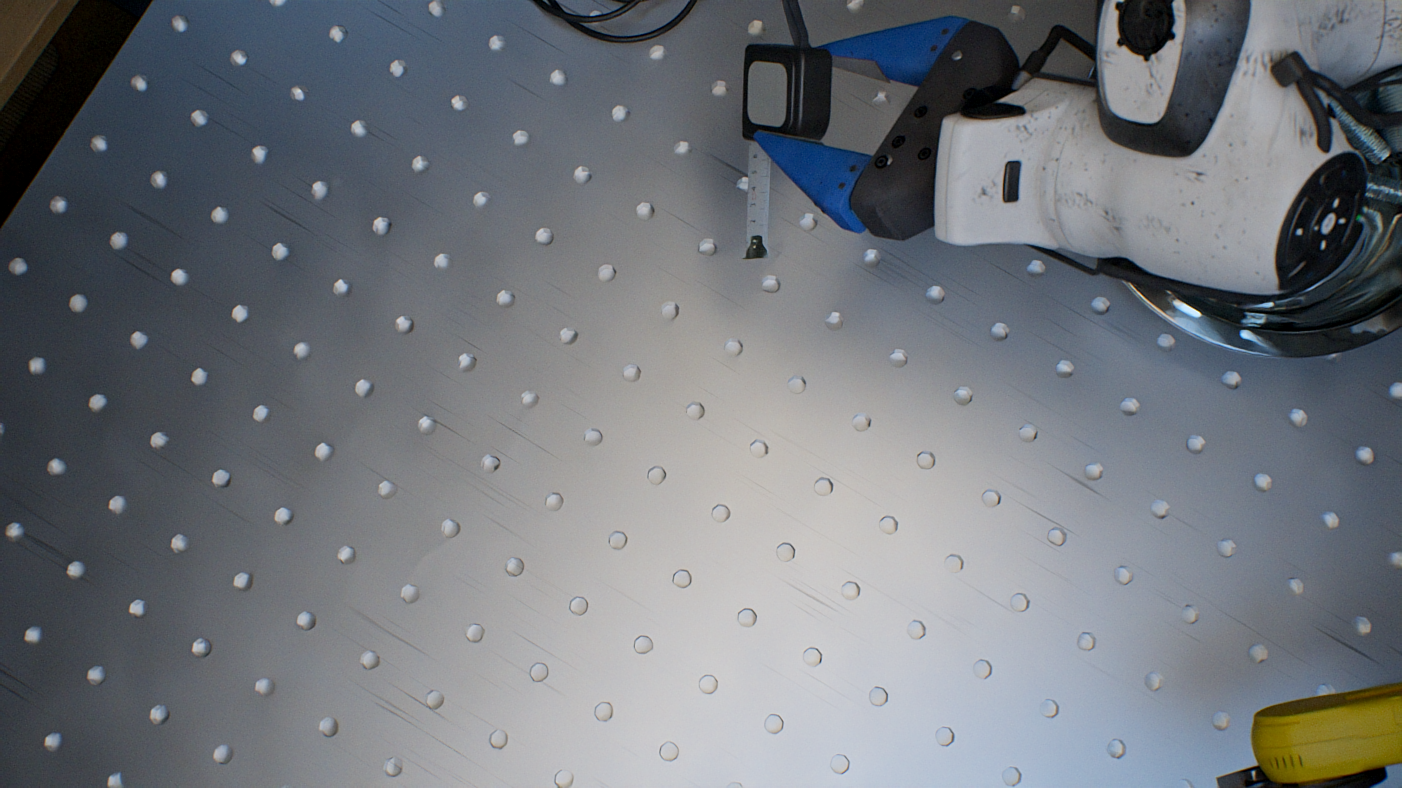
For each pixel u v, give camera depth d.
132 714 1.350
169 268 1.404
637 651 1.365
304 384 1.388
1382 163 1.397
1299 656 1.347
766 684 1.348
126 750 1.346
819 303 1.394
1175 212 0.972
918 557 1.362
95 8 2.146
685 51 1.427
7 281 1.404
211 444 1.382
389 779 1.340
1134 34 0.958
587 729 1.344
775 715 1.356
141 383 1.390
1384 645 1.347
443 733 1.345
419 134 1.419
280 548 1.368
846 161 1.140
